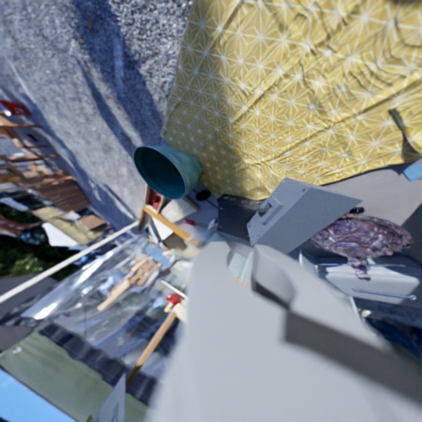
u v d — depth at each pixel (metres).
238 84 0.182
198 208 0.452
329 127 0.167
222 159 0.277
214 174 0.314
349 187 0.203
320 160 0.197
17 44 1.150
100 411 0.508
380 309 1.228
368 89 0.136
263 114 0.192
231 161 0.269
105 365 1.137
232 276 0.066
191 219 0.548
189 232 0.662
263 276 0.096
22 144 2.319
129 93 0.947
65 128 1.800
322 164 0.199
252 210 0.272
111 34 0.727
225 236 0.507
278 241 0.206
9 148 2.119
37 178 3.156
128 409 1.060
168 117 0.265
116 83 0.925
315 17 0.123
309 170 0.213
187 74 0.202
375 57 0.122
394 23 0.109
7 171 3.688
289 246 0.210
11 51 1.244
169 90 0.786
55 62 1.067
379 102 0.138
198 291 0.055
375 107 0.141
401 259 0.228
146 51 0.704
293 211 0.166
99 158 1.928
